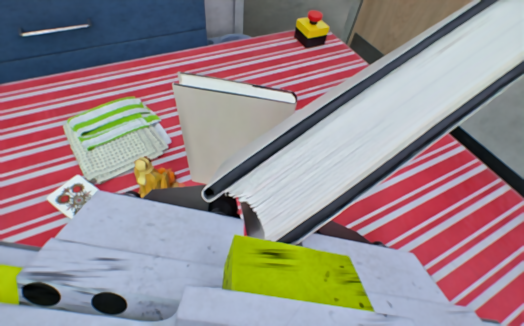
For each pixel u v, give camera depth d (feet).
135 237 0.217
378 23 5.839
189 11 2.875
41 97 1.933
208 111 1.167
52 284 0.166
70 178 1.582
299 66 2.446
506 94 4.754
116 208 0.239
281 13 8.461
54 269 0.172
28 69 2.578
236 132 1.249
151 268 0.192
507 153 5.036
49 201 1.459
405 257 0.299
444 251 1.534
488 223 1.668
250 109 1.129
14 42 2.377
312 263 0.195
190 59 2.356
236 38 4.942
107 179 1.574
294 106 1.091
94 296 0.172
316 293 0.172
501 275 1.483
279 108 1.105
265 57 2.478
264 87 1.123
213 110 1.158
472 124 5.400
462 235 1.603
